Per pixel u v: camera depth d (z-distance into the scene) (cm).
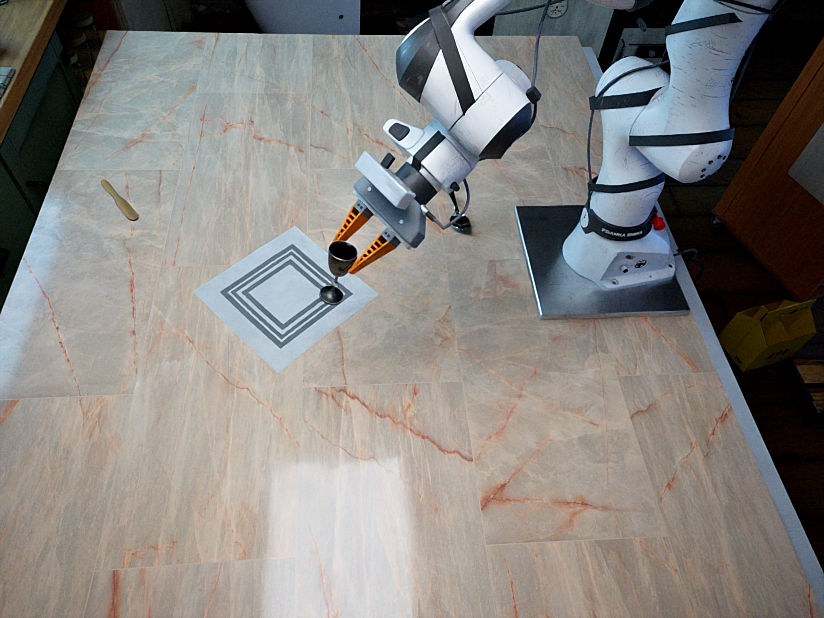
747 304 224.7
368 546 93.9
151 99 154.1
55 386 107.1
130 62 162.5
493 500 99.0
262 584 90.1
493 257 129.3
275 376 110.2
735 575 94.3
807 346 215.1
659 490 101.4
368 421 106.0
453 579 91.8
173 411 105.3
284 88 159.7
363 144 148.4
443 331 117.7
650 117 97.1
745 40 87.3
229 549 92.7
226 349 113.0
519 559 93.9
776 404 201.5
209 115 151.8
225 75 161.5
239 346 113.5
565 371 113.8
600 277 122.8
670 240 135.0
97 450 100.8
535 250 128.7
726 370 116.0
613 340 118.4
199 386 108.3
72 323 114.7
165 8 263.7
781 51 324.3
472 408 108.4
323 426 105.0
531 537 95.9
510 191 141.3
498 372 113.0
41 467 98.7
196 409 105.8
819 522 179.1
